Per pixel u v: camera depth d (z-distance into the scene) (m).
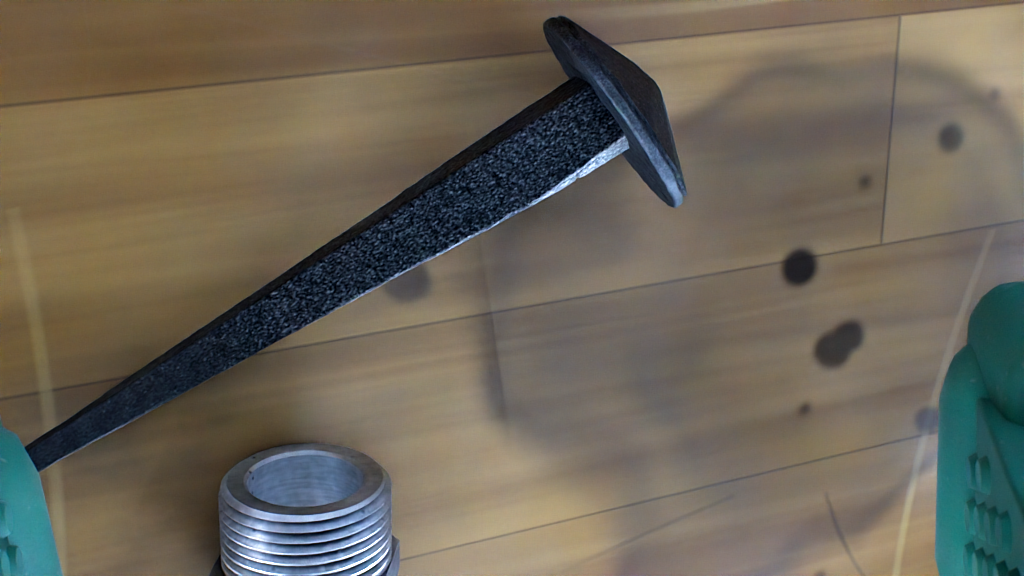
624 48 0.231
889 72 0.255
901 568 0.299
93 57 0.198
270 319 0.208
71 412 0.214
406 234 0.208
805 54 0.246
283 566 0.209
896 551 0.297
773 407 0.270
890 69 0.255
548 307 0.242
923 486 0.294
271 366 0.224
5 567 0.111
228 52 0.205
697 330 0.256
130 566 0.226
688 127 0.241
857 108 0.255
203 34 0.203
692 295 0.253
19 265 0.203
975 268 0.279
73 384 0.212
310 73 0.211
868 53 0.251
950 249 0.275
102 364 0.213
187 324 0.216
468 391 0.241
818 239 0.261
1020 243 0.282
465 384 0.240
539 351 0.244
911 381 0.282
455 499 0.247
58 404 0.212
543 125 0.207
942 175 0.268
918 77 0.258
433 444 0.242
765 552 0.282
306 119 0.213
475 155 0.208
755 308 0.260
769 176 0.252
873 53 0.252
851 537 0.290
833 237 0.262
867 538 0.292
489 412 0.244
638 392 0.256
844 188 0.259
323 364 0.228
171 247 0.211
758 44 0.242
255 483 0.221
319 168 0.217
